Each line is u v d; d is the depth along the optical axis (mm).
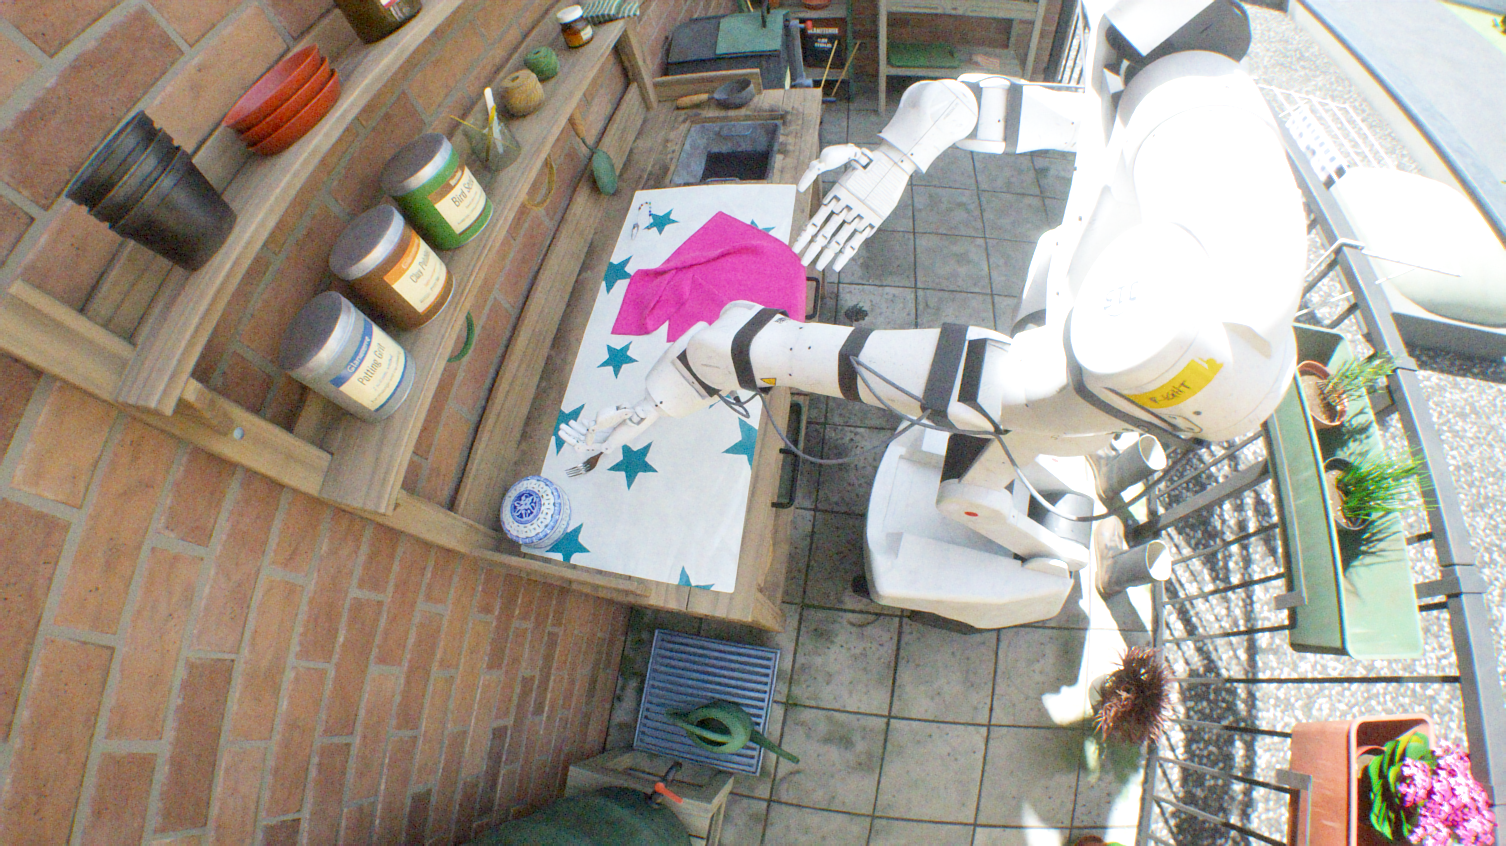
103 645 304
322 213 534
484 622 939
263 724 472
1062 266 477
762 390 659
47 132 225
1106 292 245
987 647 1414
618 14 854
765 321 614
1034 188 2065
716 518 832
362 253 482
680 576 805
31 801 217
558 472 920
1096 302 252
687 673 1528
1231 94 190
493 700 960
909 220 2103
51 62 213
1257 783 677
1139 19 212
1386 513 504
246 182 368
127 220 246
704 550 815
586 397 972
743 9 1929
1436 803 295
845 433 1781
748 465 858
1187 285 187
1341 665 1059
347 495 510
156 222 265
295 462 489
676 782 1426
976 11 1771
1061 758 1228
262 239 329
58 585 271
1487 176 1347
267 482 502
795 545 1663
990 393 451
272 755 478
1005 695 1345
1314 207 667
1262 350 187
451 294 597
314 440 539
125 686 319
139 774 315
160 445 372
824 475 1735
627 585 740
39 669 245
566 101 740
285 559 527
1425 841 279
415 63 615
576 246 1093
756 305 649
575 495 896
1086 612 1382
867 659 1479
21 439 244
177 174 264
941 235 2042
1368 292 564
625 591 767
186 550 401
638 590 749
